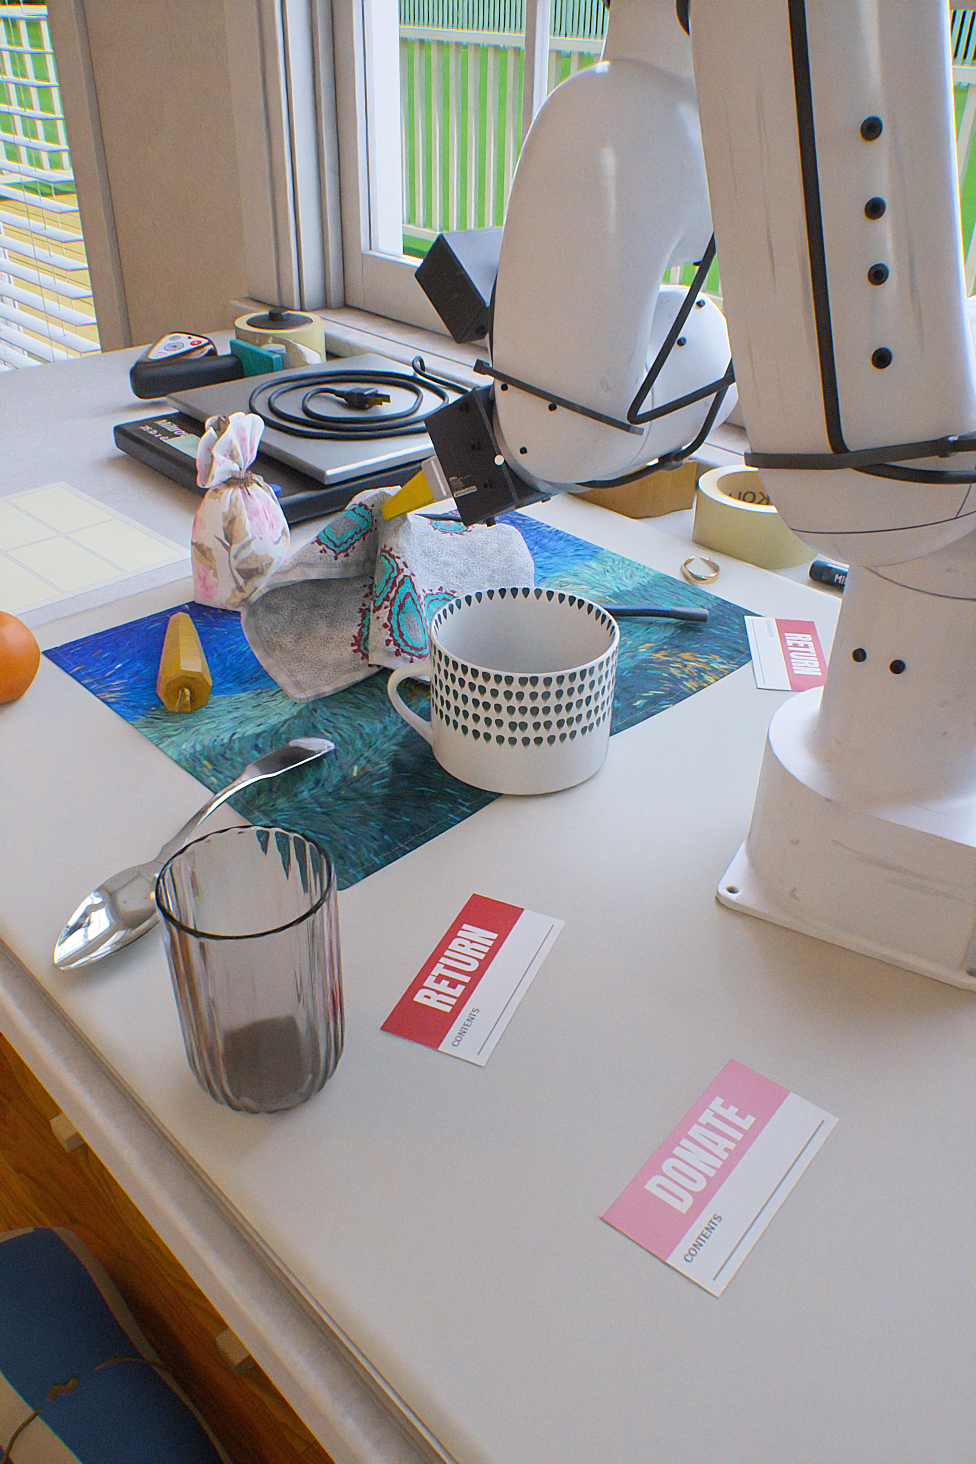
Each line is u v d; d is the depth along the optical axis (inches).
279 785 25.64
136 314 70.21
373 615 28.72
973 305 16.89
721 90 14.01
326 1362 15.56
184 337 54.10
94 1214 49.82
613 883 23.18
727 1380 15.03
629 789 25.85
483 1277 16.14
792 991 20.81
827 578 35.48
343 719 27.94
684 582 34.71
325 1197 17.12
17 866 23.23
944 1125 18.45
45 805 24.93
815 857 21.38
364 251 56.44
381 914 22.28
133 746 26.86
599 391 19.75
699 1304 15.88
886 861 20.55
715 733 27.84
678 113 17.97
